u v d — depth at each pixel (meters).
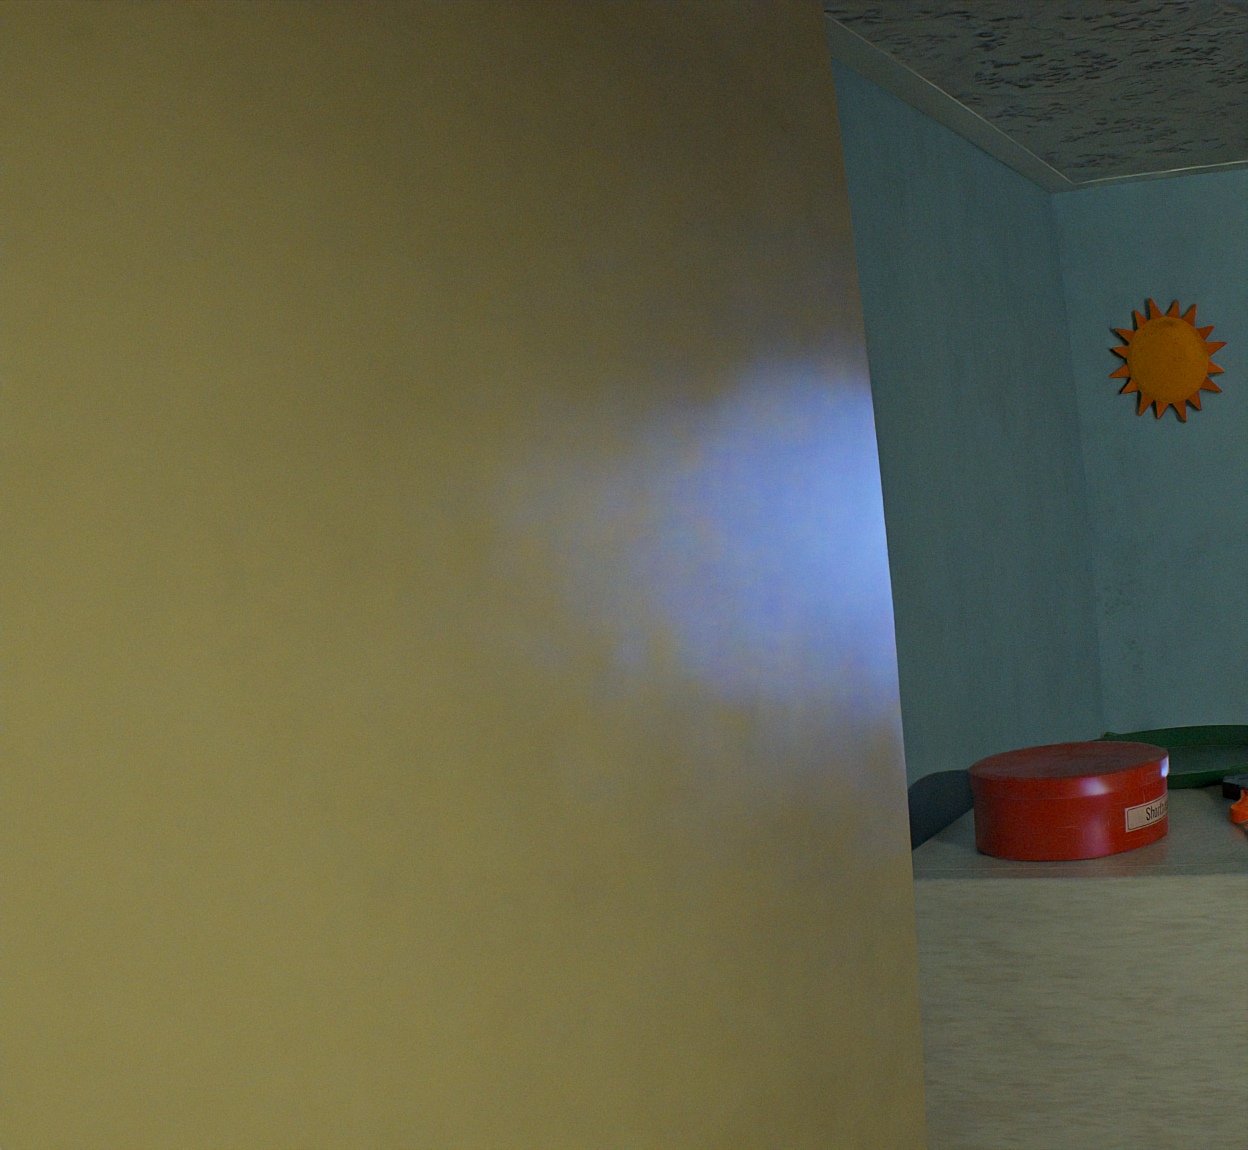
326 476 0.330
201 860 0.290
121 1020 0.267
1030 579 1.950
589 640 0.420
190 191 0.297
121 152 0.280
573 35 0.433
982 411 1.813
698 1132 0.456
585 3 0.440
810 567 0.553
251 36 0.313
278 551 0.316
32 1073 0.246
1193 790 1.512
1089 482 2.265
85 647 0.268
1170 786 1.527
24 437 0.258
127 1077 0.266
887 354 1.535
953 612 1.661
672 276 0.476
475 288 0.383
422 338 0.363
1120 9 1.341
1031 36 1.432
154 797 0.280
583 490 0.422
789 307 0.554
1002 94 1.659
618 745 0.430
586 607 0.420
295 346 0.324
